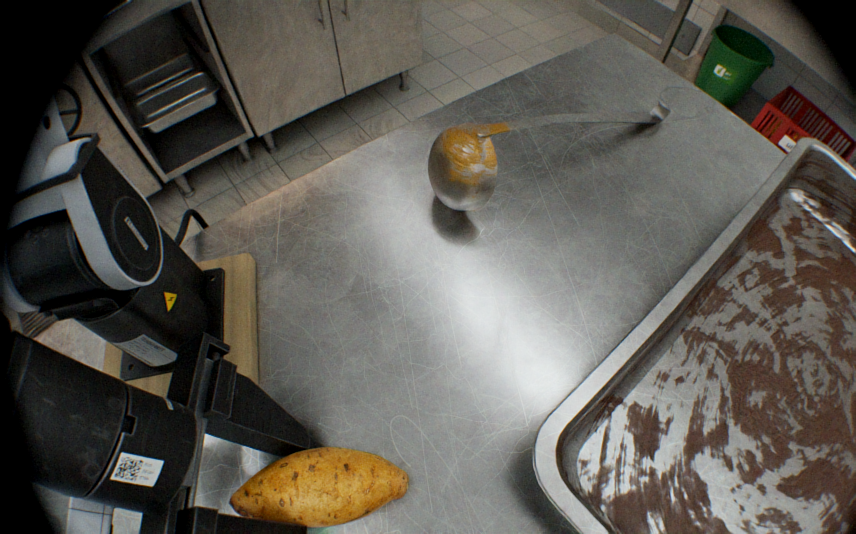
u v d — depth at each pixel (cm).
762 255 40.7
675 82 54.0
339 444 30.5
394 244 38.9
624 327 36.1
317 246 38.4
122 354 30.5
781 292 38.7
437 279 37.4
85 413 14.2
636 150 46.7
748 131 50.3
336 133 172.2
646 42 208.0
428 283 37.2
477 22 219.1
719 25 152.0
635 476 30.4
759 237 41.8
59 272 19.0
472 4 229.0
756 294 38.4
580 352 34.9
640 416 32.5
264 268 37.1
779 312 37.6
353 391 32.4
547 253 39.3
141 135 122.5
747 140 49.4
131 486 15.7
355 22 138.3
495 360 34.2
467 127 35.5
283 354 33.5
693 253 40.3
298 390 32.2
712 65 155.1
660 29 196.0
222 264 35.1
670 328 35.2
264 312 35.1
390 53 158.3
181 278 29.5
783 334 36.5
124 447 15.3
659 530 28.6
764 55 151.1
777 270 39.9
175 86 134.2
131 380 30.0
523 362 34.2
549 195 42.7
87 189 17.7
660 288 38.2
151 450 16.3
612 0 206.6
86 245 18.5
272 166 162.2
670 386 33.7
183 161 138.4
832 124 145.2
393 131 45.9
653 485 30.1
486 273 38.0
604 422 32.2
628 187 43.9
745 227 34.0
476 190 35.8
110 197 19.6
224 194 154.8
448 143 35.2
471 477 30.0
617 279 38.4
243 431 23.7
